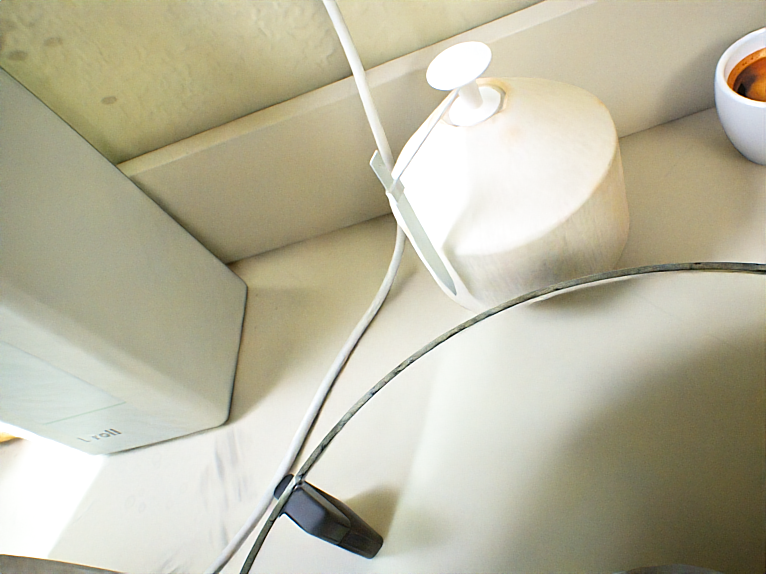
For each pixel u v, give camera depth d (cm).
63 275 29.1
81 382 32.0
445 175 26.9
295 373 38.8
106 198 33.1
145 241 35.1
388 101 36.2
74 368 30.9
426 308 38.0
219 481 36.3
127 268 33.2
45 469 41.8
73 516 38.7
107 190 33.3
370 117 33.1
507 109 26.0
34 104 30.4
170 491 37.2
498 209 26.1
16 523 40.0
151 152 39.9
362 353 37.8
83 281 30.1
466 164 26.3
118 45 34.2
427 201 27.7
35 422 35.4
